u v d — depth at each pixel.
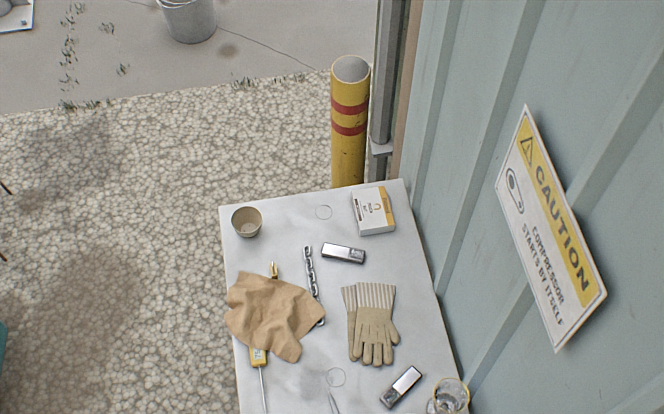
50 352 2.799
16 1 3.824
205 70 3.601
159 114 3.449
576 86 0.970
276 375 1.879
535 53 1.091
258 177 3.239
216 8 3.846
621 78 0.848
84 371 2.755
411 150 2.117
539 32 1.064
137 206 3.163
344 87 2.236
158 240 3.067
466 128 1.518
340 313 1.973
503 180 1.263
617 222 0.914
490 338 1.512
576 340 1.107
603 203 0.945
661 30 0.716
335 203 2.169
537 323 1.269
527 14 1.060
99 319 2.872
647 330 0.881
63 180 3.246
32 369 2.763
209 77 3.575
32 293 2.939
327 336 1.937
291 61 3.626
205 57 3.650
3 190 3.221
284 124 3.404
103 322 2.865
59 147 3.349
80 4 3.878
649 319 0.872
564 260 1.047
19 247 3.059
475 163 1.422
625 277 0.916
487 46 1.304
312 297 1.976
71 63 3.641
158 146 3.343
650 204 0.828
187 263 3.005
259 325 1.946
